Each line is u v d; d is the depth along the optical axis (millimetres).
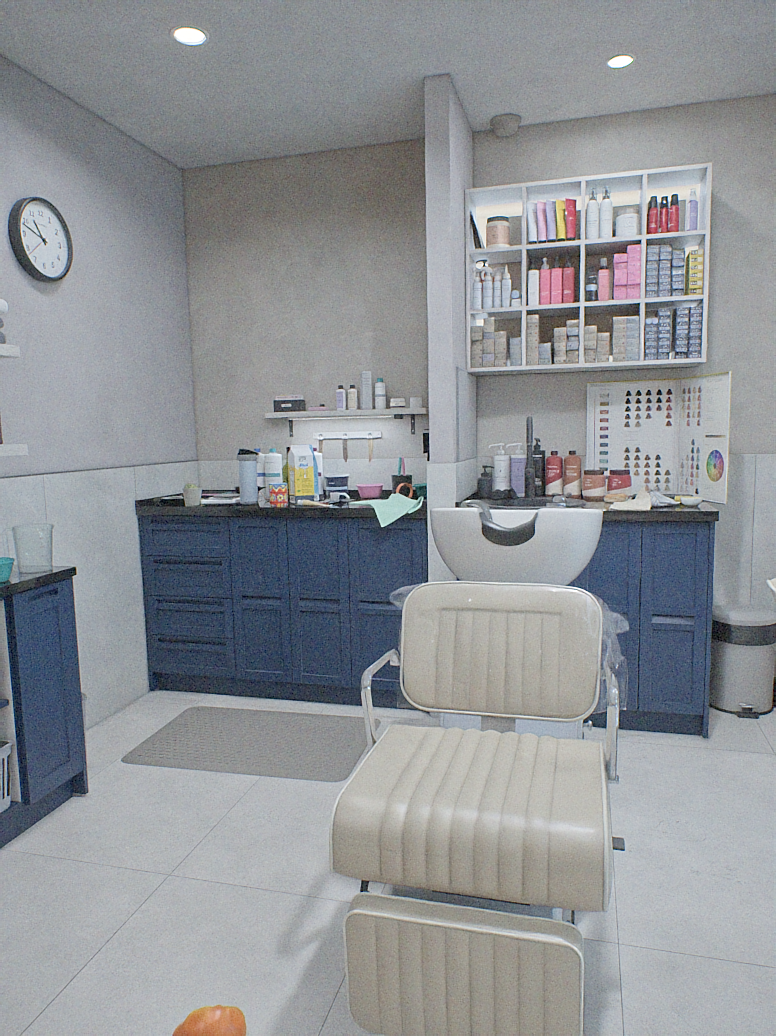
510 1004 1329
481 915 1365
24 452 2434
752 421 3273
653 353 3111
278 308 3784
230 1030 1163
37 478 2831
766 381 3239
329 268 3689
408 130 3397
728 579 3370
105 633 3243
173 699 3470
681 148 3214
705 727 2878
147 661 3556
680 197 3212
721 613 3158
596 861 1310
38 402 2846
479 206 3416
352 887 2009
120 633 3347
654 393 3318
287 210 3708
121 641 3355
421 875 1401
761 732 2953
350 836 1427
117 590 3322
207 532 3384
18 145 2732
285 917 1891
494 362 3297
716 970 1674
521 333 3460
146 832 2311
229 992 1641
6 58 2671
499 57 2747
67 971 1717
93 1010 1598
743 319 3232
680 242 3131
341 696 3357
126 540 3383
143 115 3175
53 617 2386
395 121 3295
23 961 1753
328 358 3747
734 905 1898
